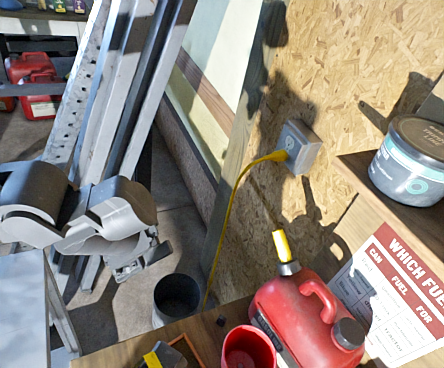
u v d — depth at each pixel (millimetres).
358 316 681
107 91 777
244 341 656
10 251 1515
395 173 412
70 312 1497
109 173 1171
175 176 2296
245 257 1216
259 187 1030
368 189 439
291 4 749
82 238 356
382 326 627
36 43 2999
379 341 640
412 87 523
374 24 565
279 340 616
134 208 346
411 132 410
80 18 2074
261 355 639
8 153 2164
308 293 612
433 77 491
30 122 2441
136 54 712
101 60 757
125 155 1098
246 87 1017
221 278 1493
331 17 649
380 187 438
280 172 908
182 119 2081
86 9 2180
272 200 972
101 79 760
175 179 2274
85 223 356
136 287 1643
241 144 1112
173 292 1581
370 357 671
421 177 391
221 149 1607
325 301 571
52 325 1397
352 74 625
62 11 2038
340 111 669
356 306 681
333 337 562
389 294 598
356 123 637
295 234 893
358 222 637
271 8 834
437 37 478
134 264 470
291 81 796
